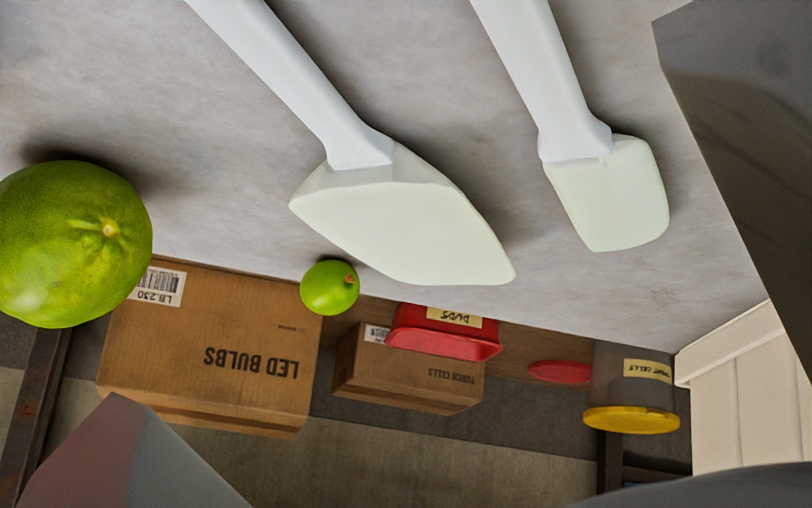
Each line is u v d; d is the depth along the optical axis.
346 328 1.316
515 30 0.200
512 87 0.237
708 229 0.305
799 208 0.079
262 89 0.252
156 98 0.263
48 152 0.305
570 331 0.427
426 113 0.254
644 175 0.254
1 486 0.888
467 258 0.316
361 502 1.411
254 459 1.389
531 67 0.212
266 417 1.120
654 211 0.274
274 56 0.219
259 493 1.374
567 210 0.274
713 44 0.086
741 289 0.353
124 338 1.076
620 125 0.249
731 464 0.378
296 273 0.392
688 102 0.087
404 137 0.268
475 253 0.310
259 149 0.286
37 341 0.944
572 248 0.333
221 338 1.103
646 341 0.429
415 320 1.124
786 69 0.070
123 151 0.298
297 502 1.384
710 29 0.091
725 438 0.386
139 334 1.082
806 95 0.064
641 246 0.325
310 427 1.429
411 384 1.259
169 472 0.088
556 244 0.331
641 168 0.251
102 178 0.290
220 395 1.079
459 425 1.498
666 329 0.409
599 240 0.294
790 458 0.336
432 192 0.262
